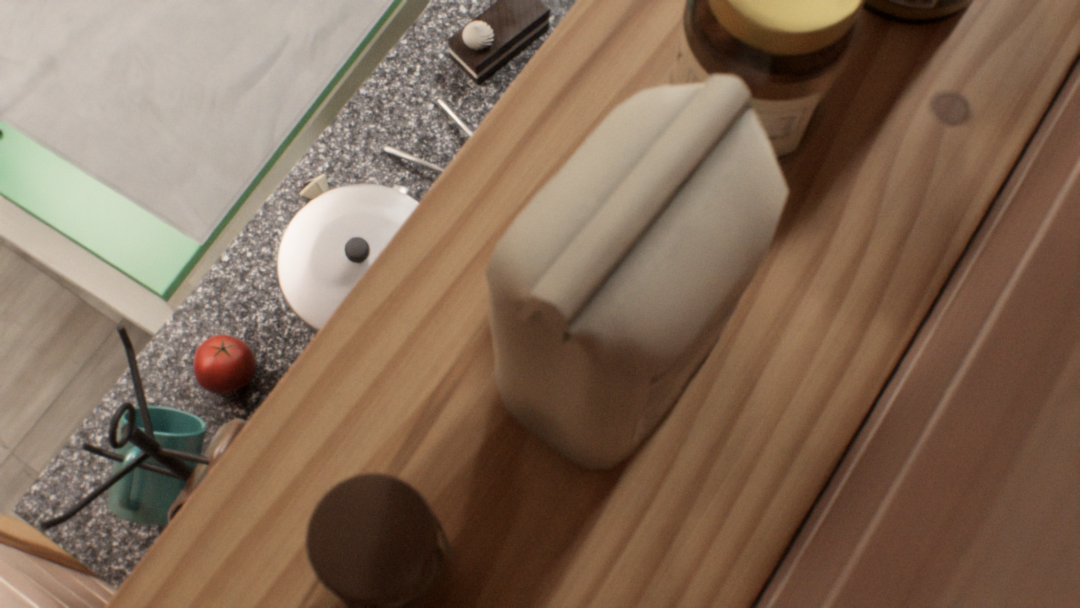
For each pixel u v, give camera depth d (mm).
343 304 528
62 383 2220
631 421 425
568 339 379
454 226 541
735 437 511
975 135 561
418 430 509
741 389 518
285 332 1305
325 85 1583
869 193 550
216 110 1568
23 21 1608
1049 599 167
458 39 1385
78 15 1613
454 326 525
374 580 385
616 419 416
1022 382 269
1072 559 168
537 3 1402
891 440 411
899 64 573
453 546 493
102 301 2057
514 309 380
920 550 264
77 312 2268
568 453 496
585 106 563
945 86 570
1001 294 374
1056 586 167
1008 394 275
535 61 570
